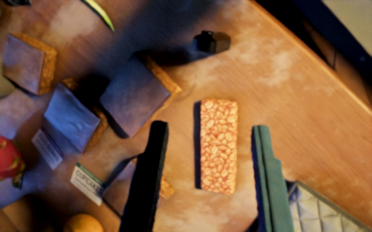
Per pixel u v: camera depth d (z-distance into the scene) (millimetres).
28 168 603
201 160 432
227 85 408
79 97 474
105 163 518
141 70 416
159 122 229
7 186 650
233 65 398
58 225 610
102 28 459
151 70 418
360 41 383
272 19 372
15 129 591
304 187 382
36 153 582
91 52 476
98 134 494
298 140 389
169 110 448
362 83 774
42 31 505
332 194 387
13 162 556
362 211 377
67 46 492
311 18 1152
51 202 600
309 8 1146
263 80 388
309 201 377
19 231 553
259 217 179
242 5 376
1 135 614
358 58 1120
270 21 368
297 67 369
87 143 483
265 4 700
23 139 588
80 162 540
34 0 497
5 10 530
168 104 443
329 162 380
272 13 637
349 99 354
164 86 411
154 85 414
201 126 420
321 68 359
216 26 394
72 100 476
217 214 460
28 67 497
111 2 443
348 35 1115
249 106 403
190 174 461
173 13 412
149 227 165
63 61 502
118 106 444
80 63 489
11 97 574
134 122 440
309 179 395
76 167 546
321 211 372
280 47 371
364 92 662
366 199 372
